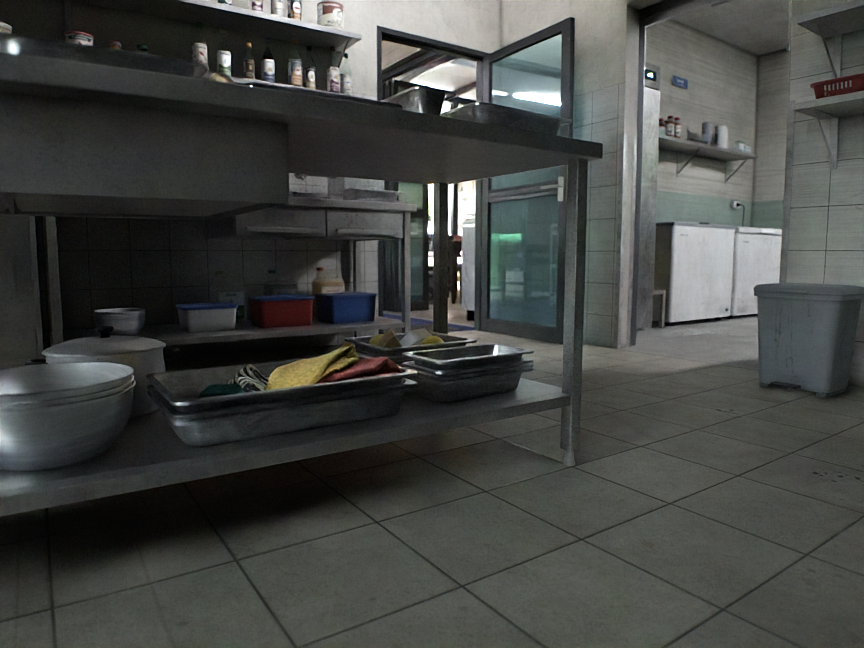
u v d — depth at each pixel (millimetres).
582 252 1520
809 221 2664
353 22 3651
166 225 3162
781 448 1714
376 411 1305
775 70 6182
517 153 1423
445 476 1513
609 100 3551
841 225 2553
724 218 6215
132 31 2971
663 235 4756
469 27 4145
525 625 890
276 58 3405
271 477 1501
